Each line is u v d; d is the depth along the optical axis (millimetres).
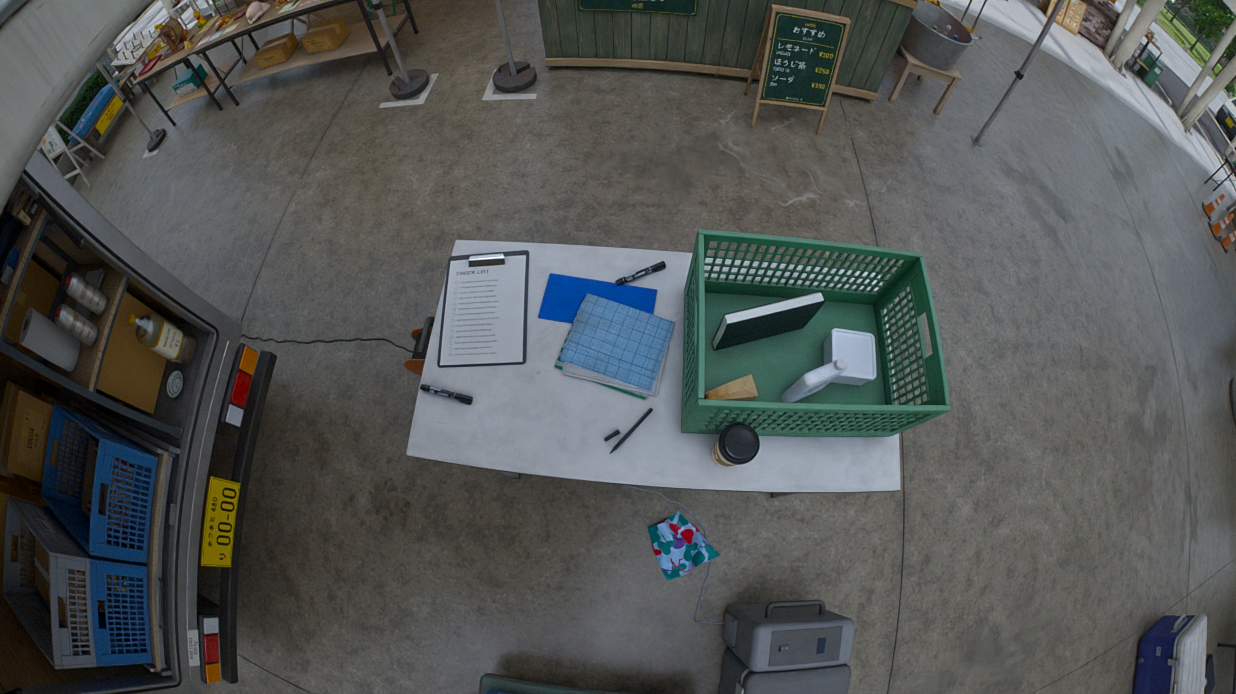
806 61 1993
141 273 894
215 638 1015
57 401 902
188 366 1201
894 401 1024
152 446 984
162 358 1188
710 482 1021
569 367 1130
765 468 1028
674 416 1083
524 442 1068
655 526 1589
